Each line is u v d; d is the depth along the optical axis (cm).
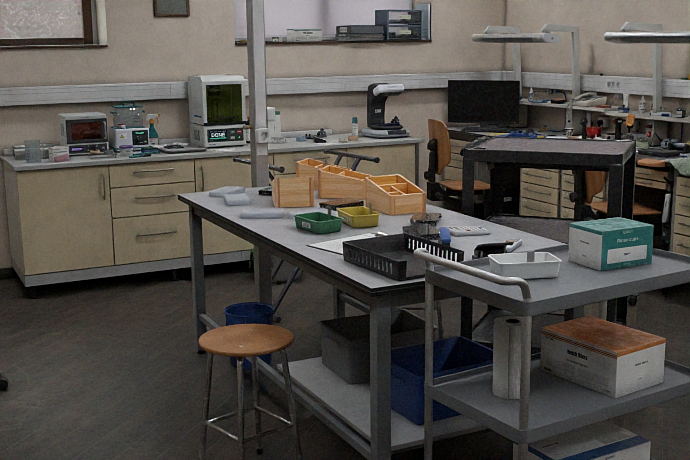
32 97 604.4
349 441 319.3
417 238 321.4
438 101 747.5
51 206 565.1
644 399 269.2
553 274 270.5
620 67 650.2
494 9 755.9
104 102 631.3
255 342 322.4
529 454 284.3
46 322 524.3
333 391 354.7
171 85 643.5
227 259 622.6
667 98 614.4
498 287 261.7
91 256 581.2
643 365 277.8
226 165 610.2
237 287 593.5
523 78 738.9
